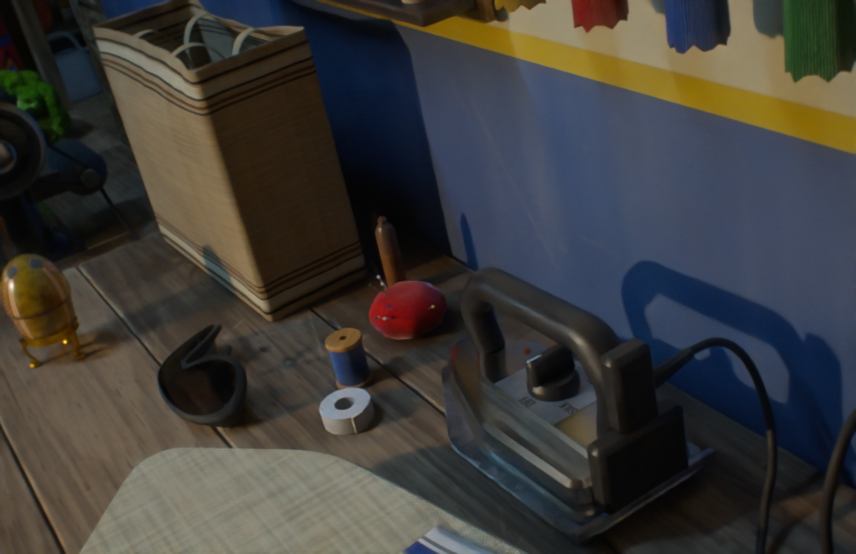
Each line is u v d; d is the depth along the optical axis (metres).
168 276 1.216
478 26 0.909
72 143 1.553
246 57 0.979
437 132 1.050
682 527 0.734
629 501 0.721
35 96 1.907
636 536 0.735
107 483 0.903
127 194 1.704
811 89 0.631
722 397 0.829
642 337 0.890
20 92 1.906
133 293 1.197
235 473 0.761
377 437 0.886
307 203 1.063
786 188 0.680
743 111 0.685
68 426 0.990
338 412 0.898
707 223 0.760
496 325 0.843
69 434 0.978
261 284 1.059
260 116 1.008
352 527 0.689
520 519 0.771
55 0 5.226
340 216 1.085
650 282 0.848
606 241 0.877
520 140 0.926
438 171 1.083
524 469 0.767
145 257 1.271
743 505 0.740
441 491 0.813
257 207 1.035
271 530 0.701
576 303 0.958
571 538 0.740
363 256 1.114
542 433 0.763
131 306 1.171
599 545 0.734
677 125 0.744
